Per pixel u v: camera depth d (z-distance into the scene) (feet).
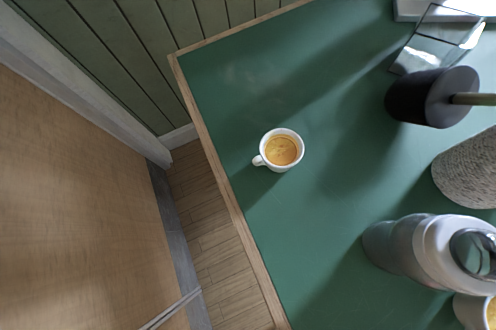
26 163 1.253
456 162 0.848
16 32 1.433
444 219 0.551
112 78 2.243
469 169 0.795
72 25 1.711
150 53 2.176
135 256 1.848
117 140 2.449
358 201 0.979
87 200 1.592
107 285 1.430
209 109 1.267
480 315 0.669
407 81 0.959
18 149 1.243
